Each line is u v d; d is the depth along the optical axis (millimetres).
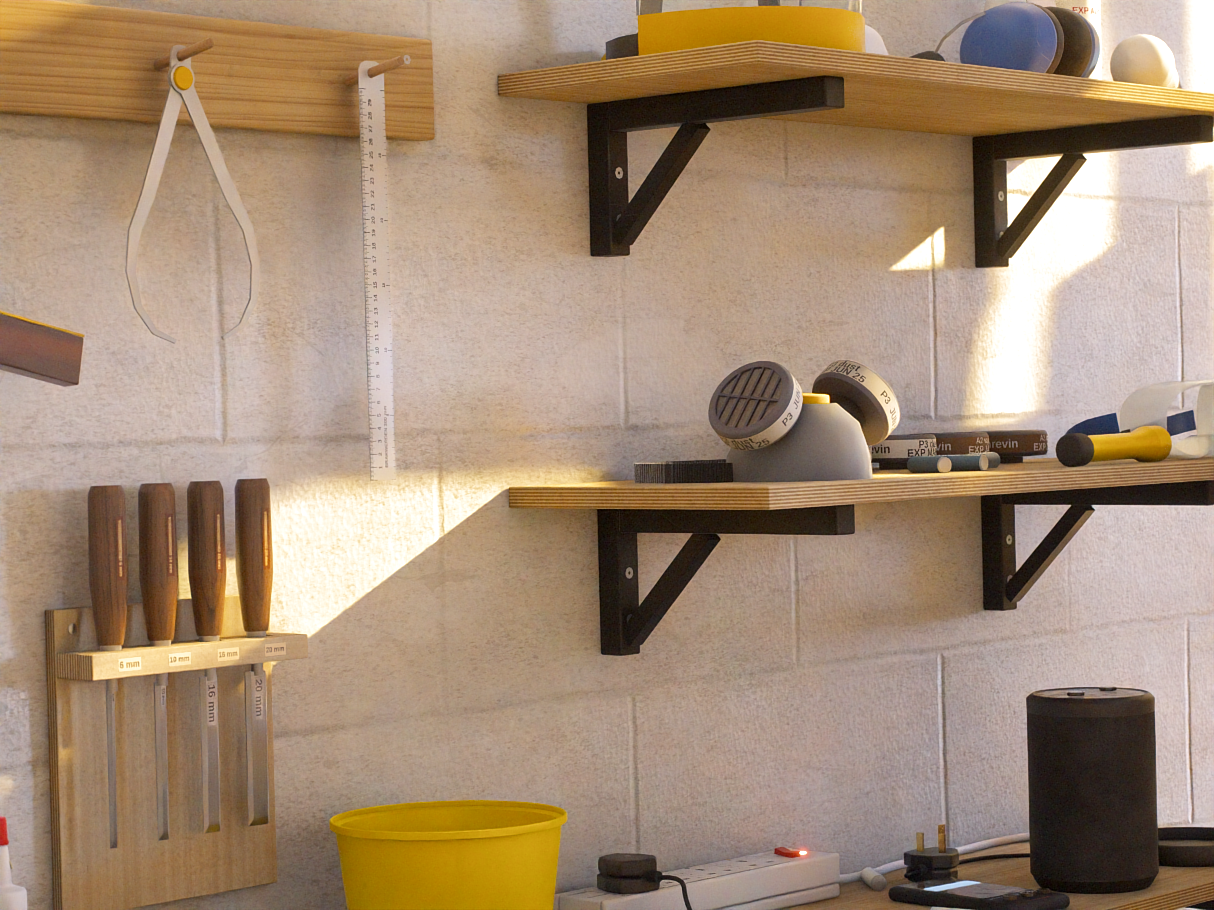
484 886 2134
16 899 1923
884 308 2817
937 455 2576
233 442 2222
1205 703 3238
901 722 2831
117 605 2084
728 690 2643
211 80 2183
